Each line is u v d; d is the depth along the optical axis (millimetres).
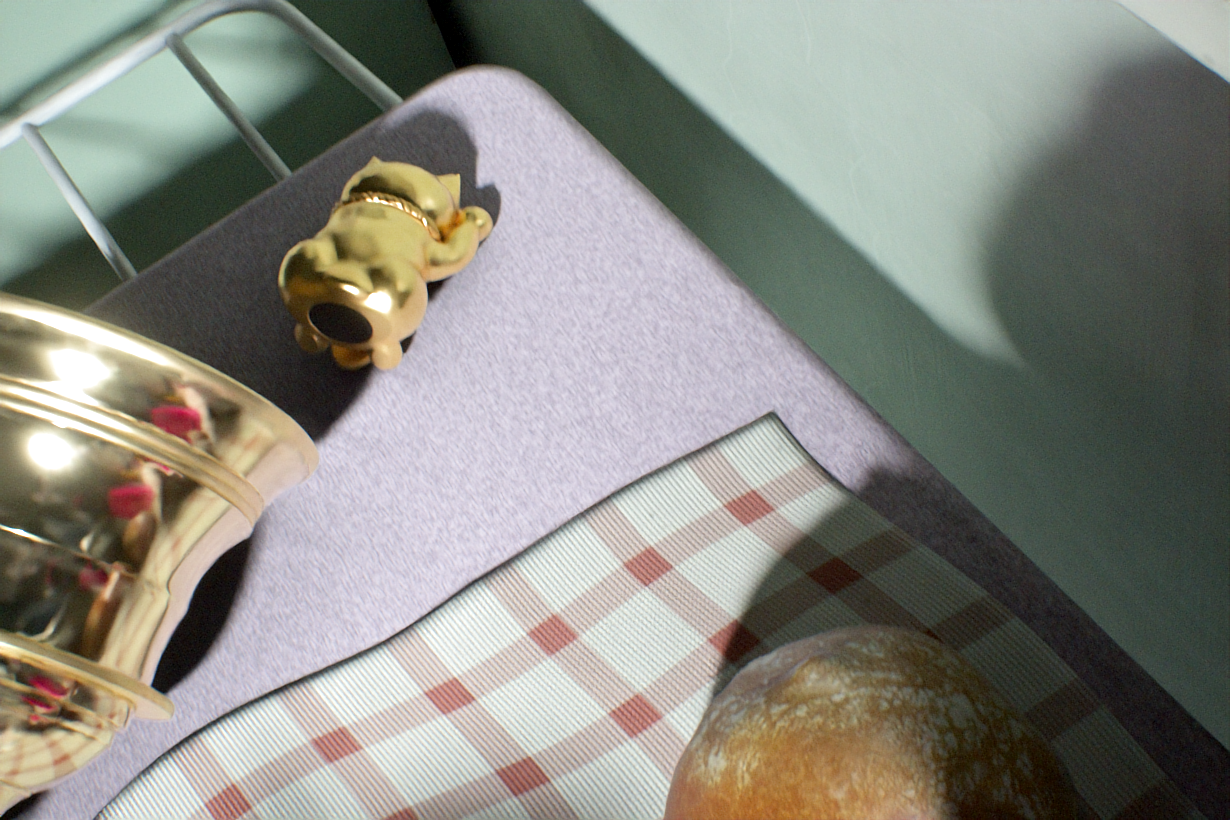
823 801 390
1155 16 309
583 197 594
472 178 611
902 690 406
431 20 938
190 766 503
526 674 496
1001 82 454
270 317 595
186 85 880
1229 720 579
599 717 484
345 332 555
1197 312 436
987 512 669
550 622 504
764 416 527
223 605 533
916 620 479
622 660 492
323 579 530
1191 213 411
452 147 621
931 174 528
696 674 484
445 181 589
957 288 563
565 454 537
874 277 624
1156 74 389
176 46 717
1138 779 441
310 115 934
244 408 468
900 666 412
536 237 589
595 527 518
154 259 936
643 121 761
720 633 489
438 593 519
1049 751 412
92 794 506
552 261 581
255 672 517
